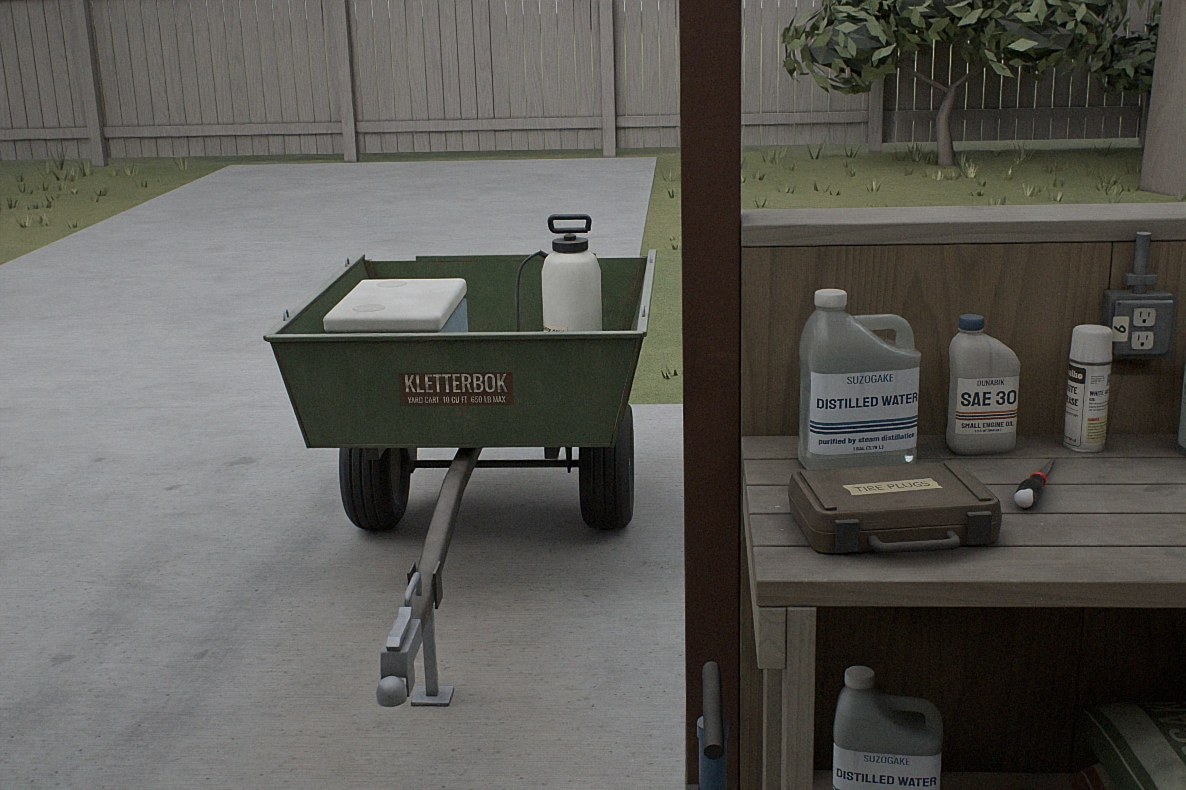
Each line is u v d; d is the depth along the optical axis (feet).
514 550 13.809
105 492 15.687
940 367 7.991
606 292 15.512
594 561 13.501
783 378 8.070
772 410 8.129
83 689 11.340
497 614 12.450
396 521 14.251
